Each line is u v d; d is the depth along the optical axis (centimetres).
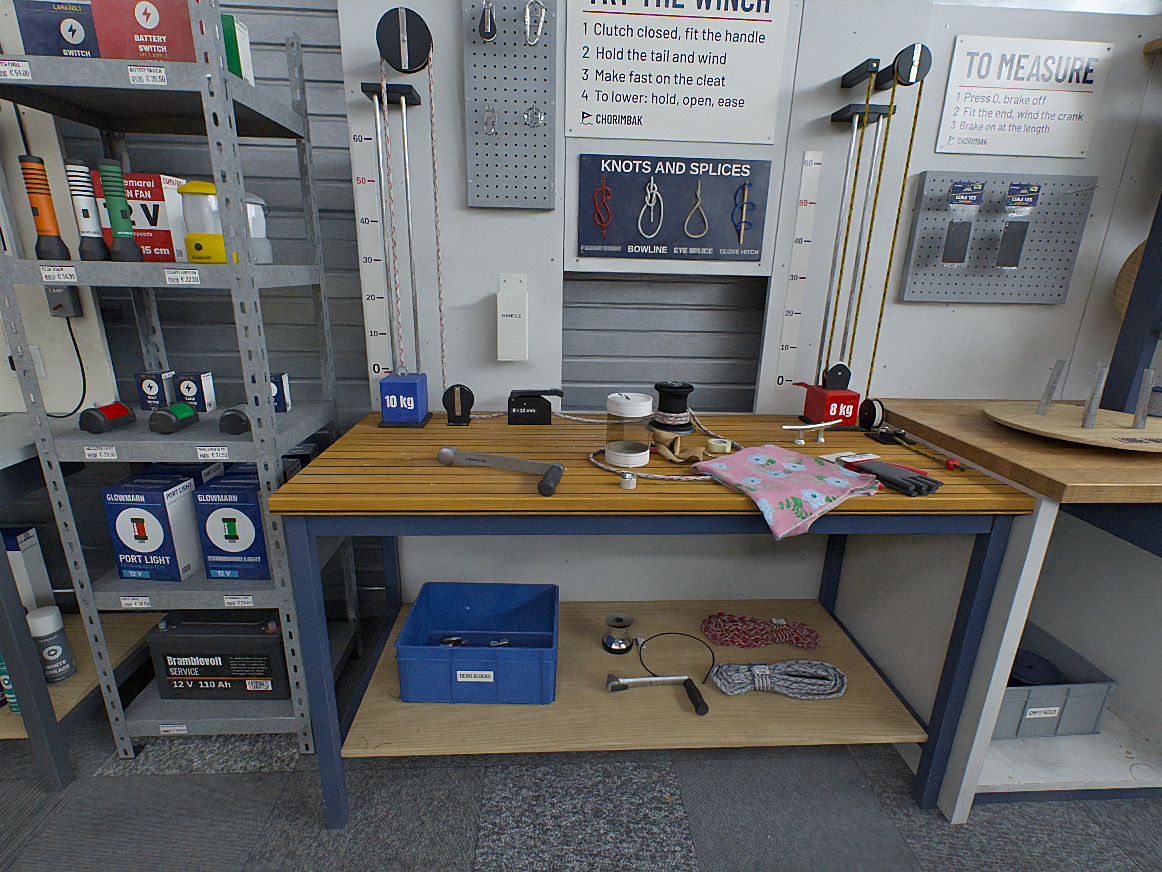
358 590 207.1
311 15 155.5
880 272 162.7
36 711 131.5
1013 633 120.6
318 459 124.5
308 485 110.0
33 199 114.2
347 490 108.0
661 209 153.0
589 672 155.2
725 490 112.5
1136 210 164.0
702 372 190.4
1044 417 139.1
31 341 146.5
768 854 128.0
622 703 144.4
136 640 166.7
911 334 171.1
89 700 146.6
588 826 133.4
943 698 131.7
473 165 145.9
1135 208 163.8
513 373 165.4
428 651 138.5
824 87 147.9
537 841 129.6
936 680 141.2
